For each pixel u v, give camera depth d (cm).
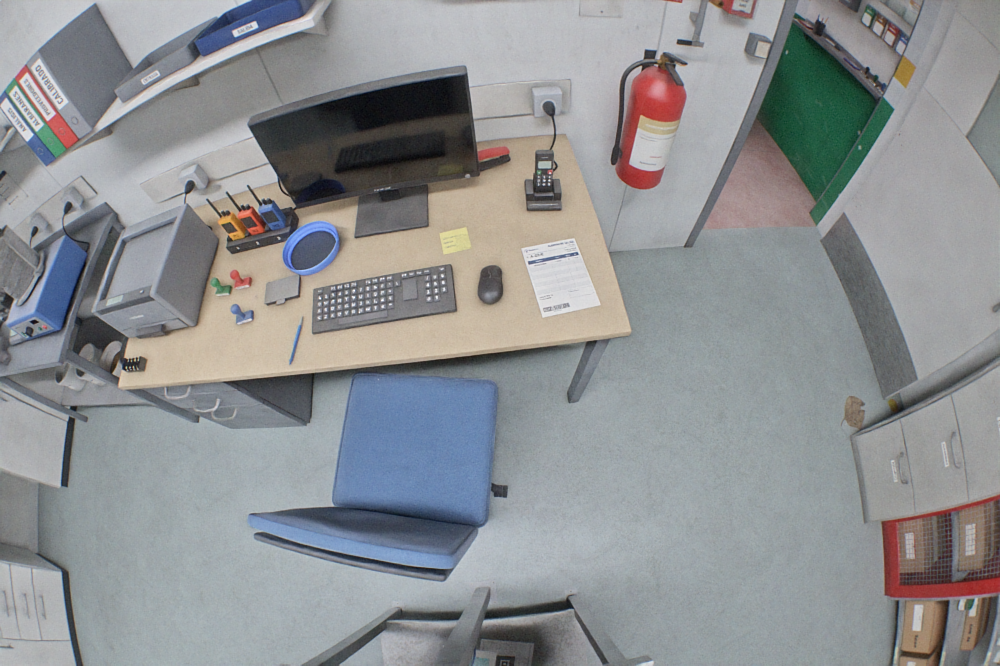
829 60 138.6
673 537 131.2
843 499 122.4
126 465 160.1
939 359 96.2
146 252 97.3
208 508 149.5
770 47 84.3
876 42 94.7
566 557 133.3
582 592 126.5
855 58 116.4
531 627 105.4
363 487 107.6
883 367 137.3
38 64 36.0
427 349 94.0
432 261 104.8
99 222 115.6
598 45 93.5
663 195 153.6
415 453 111.2
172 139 99.6
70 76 47.4
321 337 98.1
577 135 125.1
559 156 118.8
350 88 77.2
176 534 143.5
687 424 150.0
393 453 111.3
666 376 159.9
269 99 98.0
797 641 98.0
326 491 151.5
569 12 84.1
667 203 158.2
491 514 143.3
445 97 80.7
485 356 171.7
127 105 61.3
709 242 187.4
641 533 133.8
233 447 162.2
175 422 169.7
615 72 101.8
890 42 83.7
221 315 104.7
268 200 102.3
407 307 97.8
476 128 120.5
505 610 126.3
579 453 150.3
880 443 110.4
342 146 89.4
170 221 99.3
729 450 142.7
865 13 89.6
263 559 139.0
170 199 122.8
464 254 104.8
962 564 50.2
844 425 137.1
